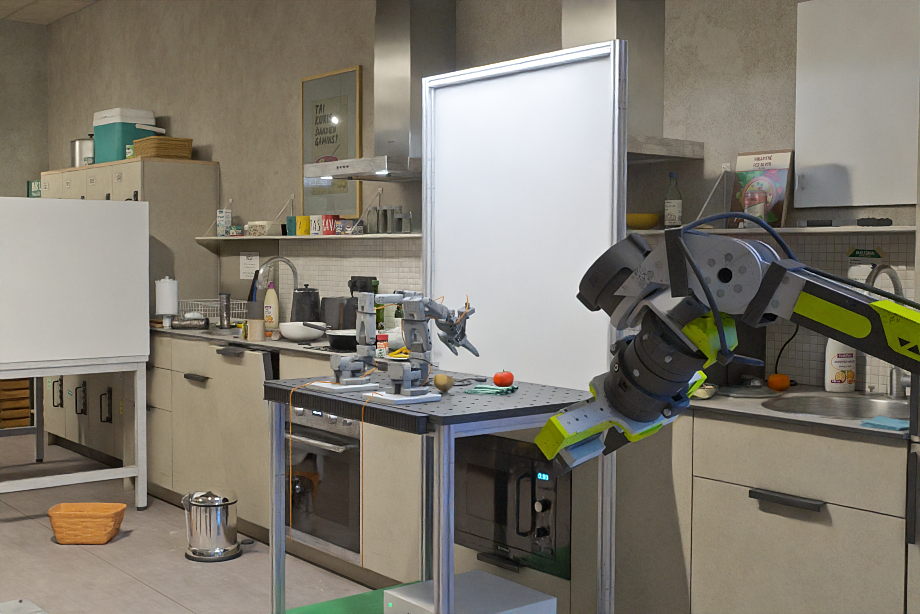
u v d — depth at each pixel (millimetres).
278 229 5630
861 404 3007
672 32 3700
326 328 4596
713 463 2869
